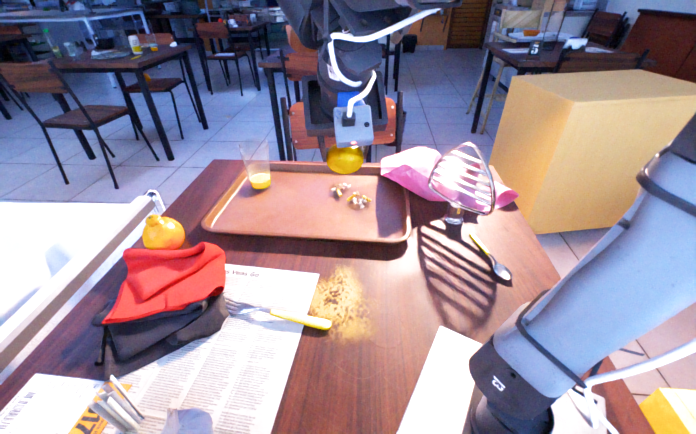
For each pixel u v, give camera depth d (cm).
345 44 28.4
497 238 62.8
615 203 158.1
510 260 57.8
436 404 37.5
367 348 44.5
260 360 43.3
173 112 364.6
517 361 25.0
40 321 68.7
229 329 47.2
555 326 21.7
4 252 116.8
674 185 13.9
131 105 308.8
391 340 45.4
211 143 290.9
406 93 409.2
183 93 428.6
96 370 42.6
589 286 18.9
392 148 275.0
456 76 476.7
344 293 52.3
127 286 51.8
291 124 115.9
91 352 44.7
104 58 232.1
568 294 20.3
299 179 82.5
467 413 35.8
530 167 152.2
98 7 574.9
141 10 506.0
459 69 513.7
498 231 64.6
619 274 17.3
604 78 152.1
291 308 50.1
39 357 44.3
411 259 58.5
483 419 32.5
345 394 39.5
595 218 162.6
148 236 57.0
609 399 38.5
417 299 51.1
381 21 27.2
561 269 157.2
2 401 39.6
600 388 39.6
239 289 53.4
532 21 280.7
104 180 238.6
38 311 68.5
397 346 44.6
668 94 129.8
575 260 162.0
